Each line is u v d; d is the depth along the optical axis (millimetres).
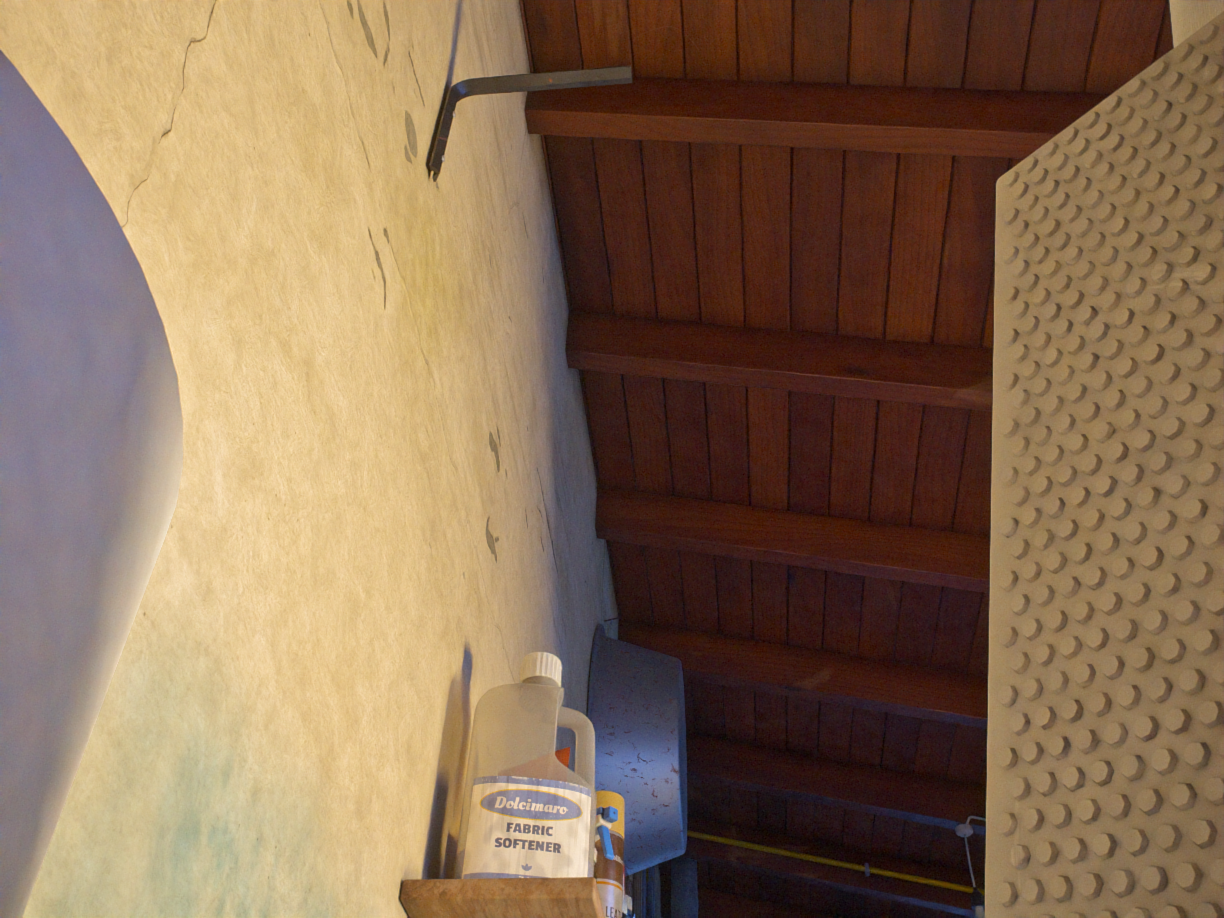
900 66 2161
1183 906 123
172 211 769
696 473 3103
